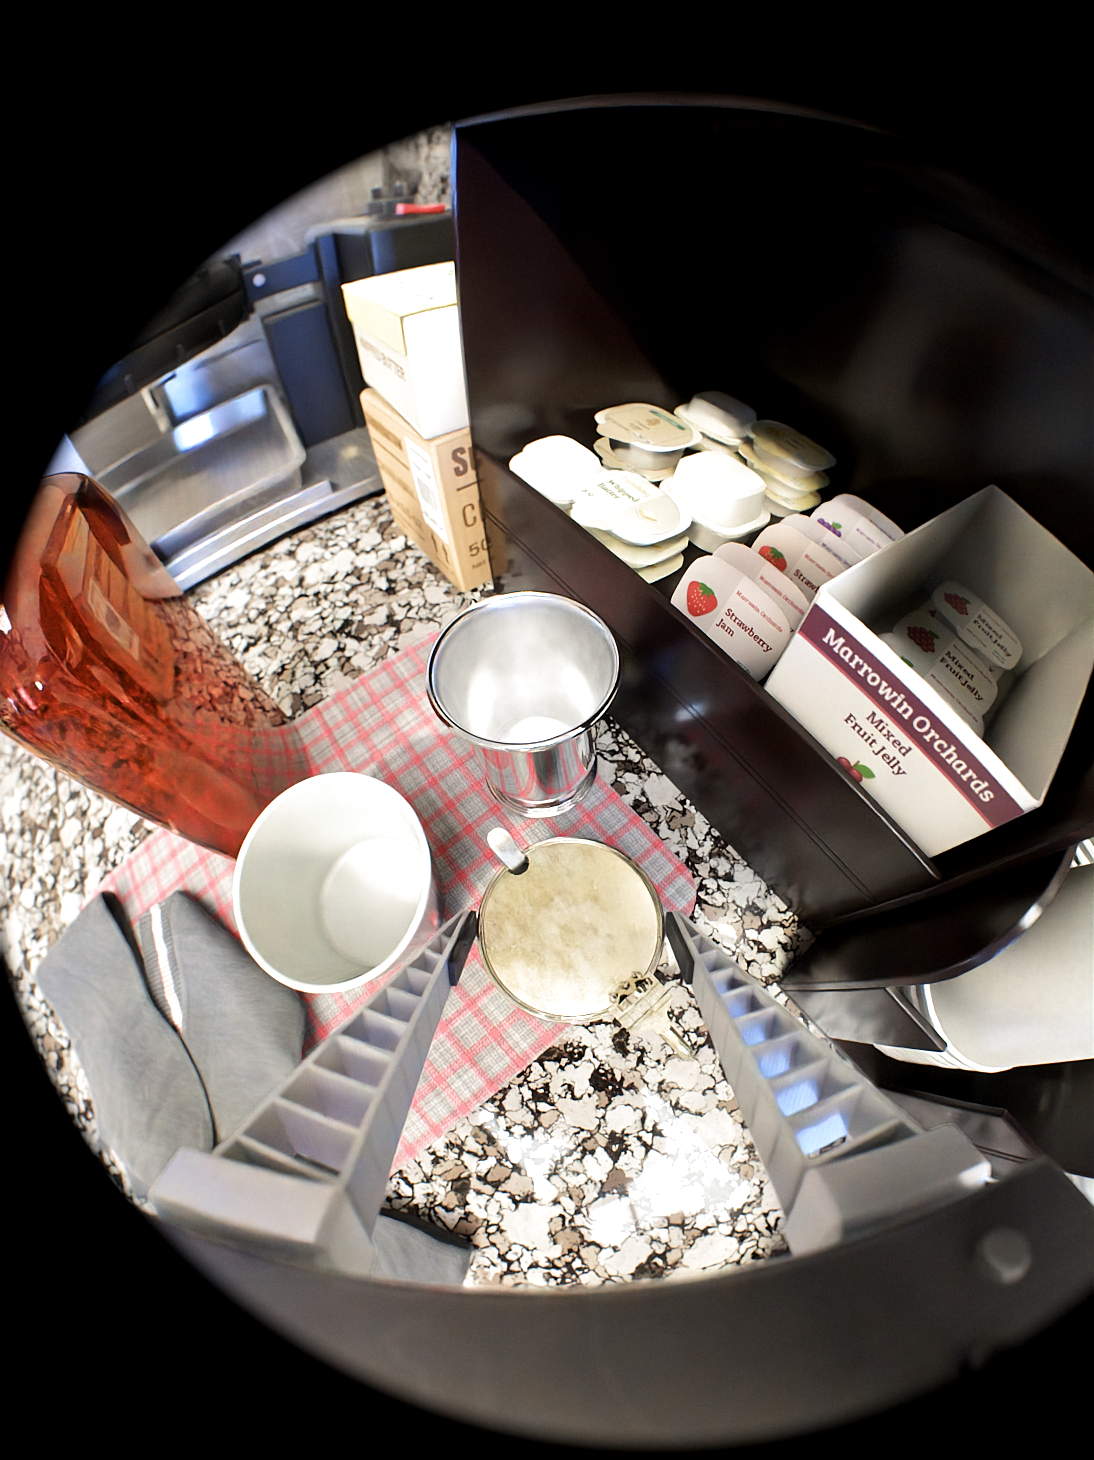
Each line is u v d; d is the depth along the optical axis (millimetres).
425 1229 134
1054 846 91
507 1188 151
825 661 127
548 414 199
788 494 234
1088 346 107
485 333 144
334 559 275
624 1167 162
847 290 163
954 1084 182
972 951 98
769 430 224
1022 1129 111
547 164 93
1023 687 197
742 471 204
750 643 179
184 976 151
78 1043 120
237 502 236
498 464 184
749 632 177
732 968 119
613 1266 141
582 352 180
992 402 155
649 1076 181
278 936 143
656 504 185
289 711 224
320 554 276
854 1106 74
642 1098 176
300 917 163
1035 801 97
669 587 210
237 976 152
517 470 200
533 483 197
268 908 145
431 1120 157
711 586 180
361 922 181
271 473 238
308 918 168
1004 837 115
